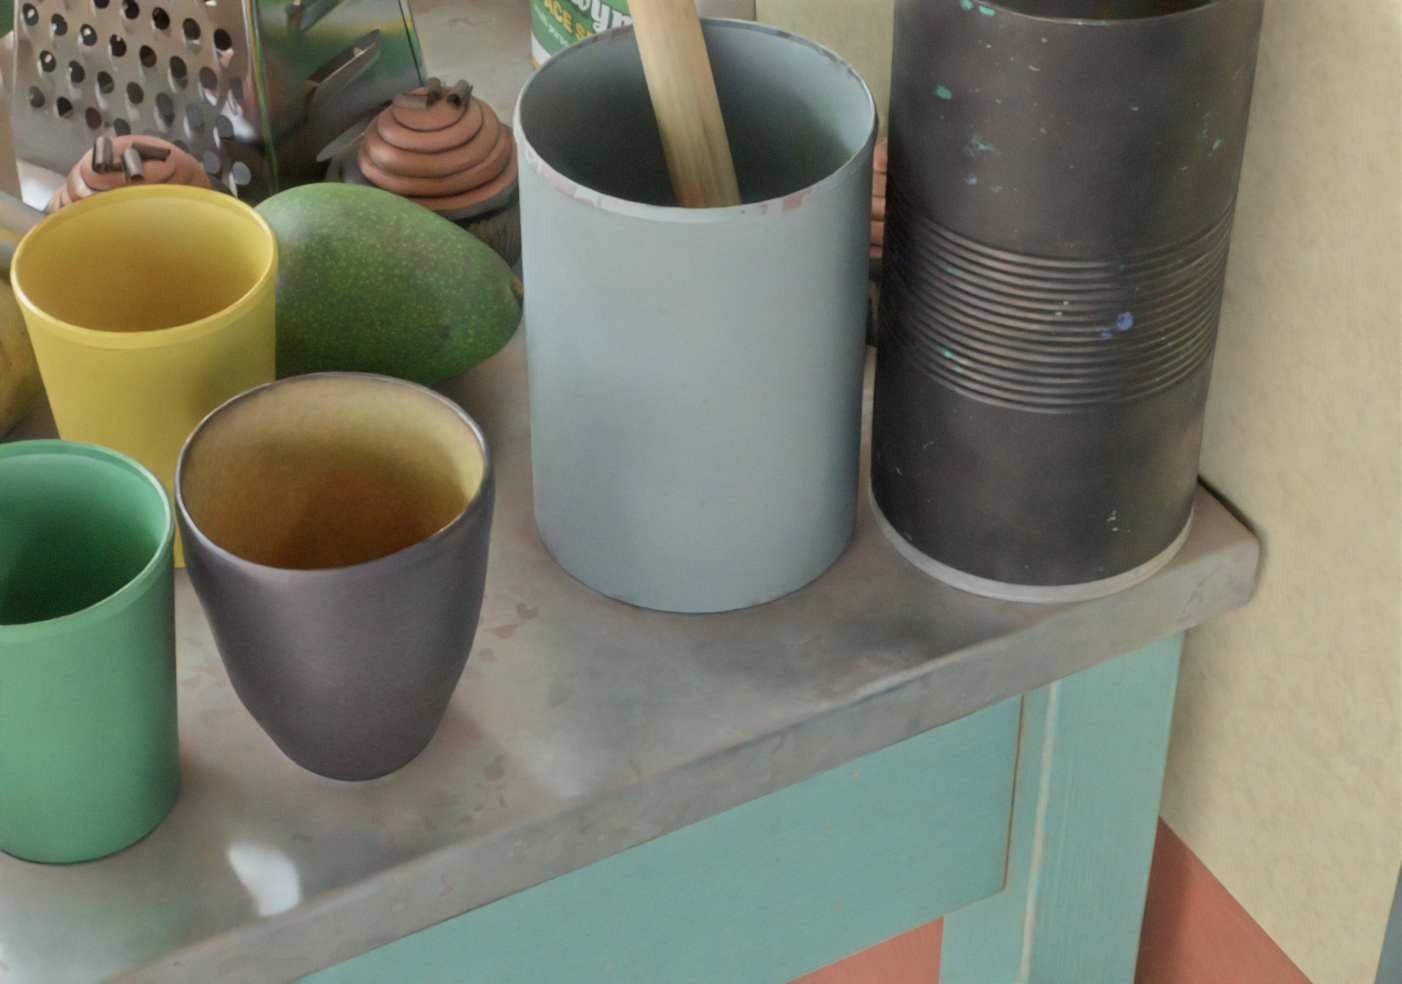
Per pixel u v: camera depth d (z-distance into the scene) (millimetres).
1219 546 902
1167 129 779
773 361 823
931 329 838
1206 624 961
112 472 788
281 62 989
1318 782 930
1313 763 929
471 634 805
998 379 833
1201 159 794
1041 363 825
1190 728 991
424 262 920
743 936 925
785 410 837
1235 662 952
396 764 823
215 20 980
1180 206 799
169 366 835
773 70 864
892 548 902
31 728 759
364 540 841
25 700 752
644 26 841
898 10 800
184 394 844
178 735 814
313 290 916
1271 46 830
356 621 761
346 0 1010
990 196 796
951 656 866
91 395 845
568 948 885
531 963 880
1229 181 813
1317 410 866
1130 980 1026
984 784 940
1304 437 876
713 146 849
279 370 932
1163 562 893
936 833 943
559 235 810
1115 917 998
